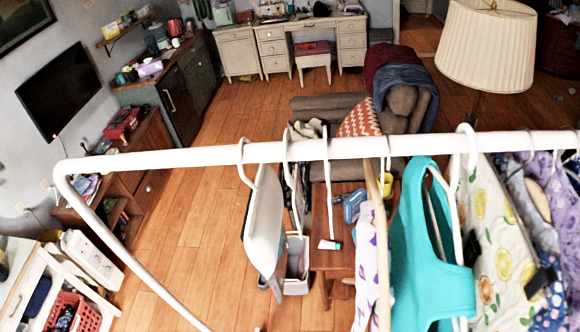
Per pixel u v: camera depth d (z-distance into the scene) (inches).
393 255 26.64
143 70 96.42
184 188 102.99
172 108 104.74
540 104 109.27
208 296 72.56
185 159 14.78
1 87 53.44
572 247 14.19
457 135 12.83
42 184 66.76
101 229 21.21
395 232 24.91
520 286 12.66
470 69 33.45
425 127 62.04
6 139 55.74
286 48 136.46
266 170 18.57
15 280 40.91
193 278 76.89
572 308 13.60
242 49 140.18
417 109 58.26
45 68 63.01
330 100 84.40
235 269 77.54
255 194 16.29
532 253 11.87
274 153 14.06
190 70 120.71
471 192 19.19
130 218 89.51
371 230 19.59
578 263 13.53
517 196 16.96
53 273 54.16
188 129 116.80
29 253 45.19
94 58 86.82
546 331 12.54
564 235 15.08
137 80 96.06
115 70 98.09
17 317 39.99
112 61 96.11
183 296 73.18
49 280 51.33
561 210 15.62
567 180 15.25
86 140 84.66
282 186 65.15
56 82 67.24
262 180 17.80
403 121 60.37
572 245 14.20
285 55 138.93
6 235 54.12
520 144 12.23
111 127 85.84
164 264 81.13
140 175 88.38
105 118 93.69
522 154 20.44
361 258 19.48
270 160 14.32
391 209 52.52
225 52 141.74
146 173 91.71
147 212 97.02
